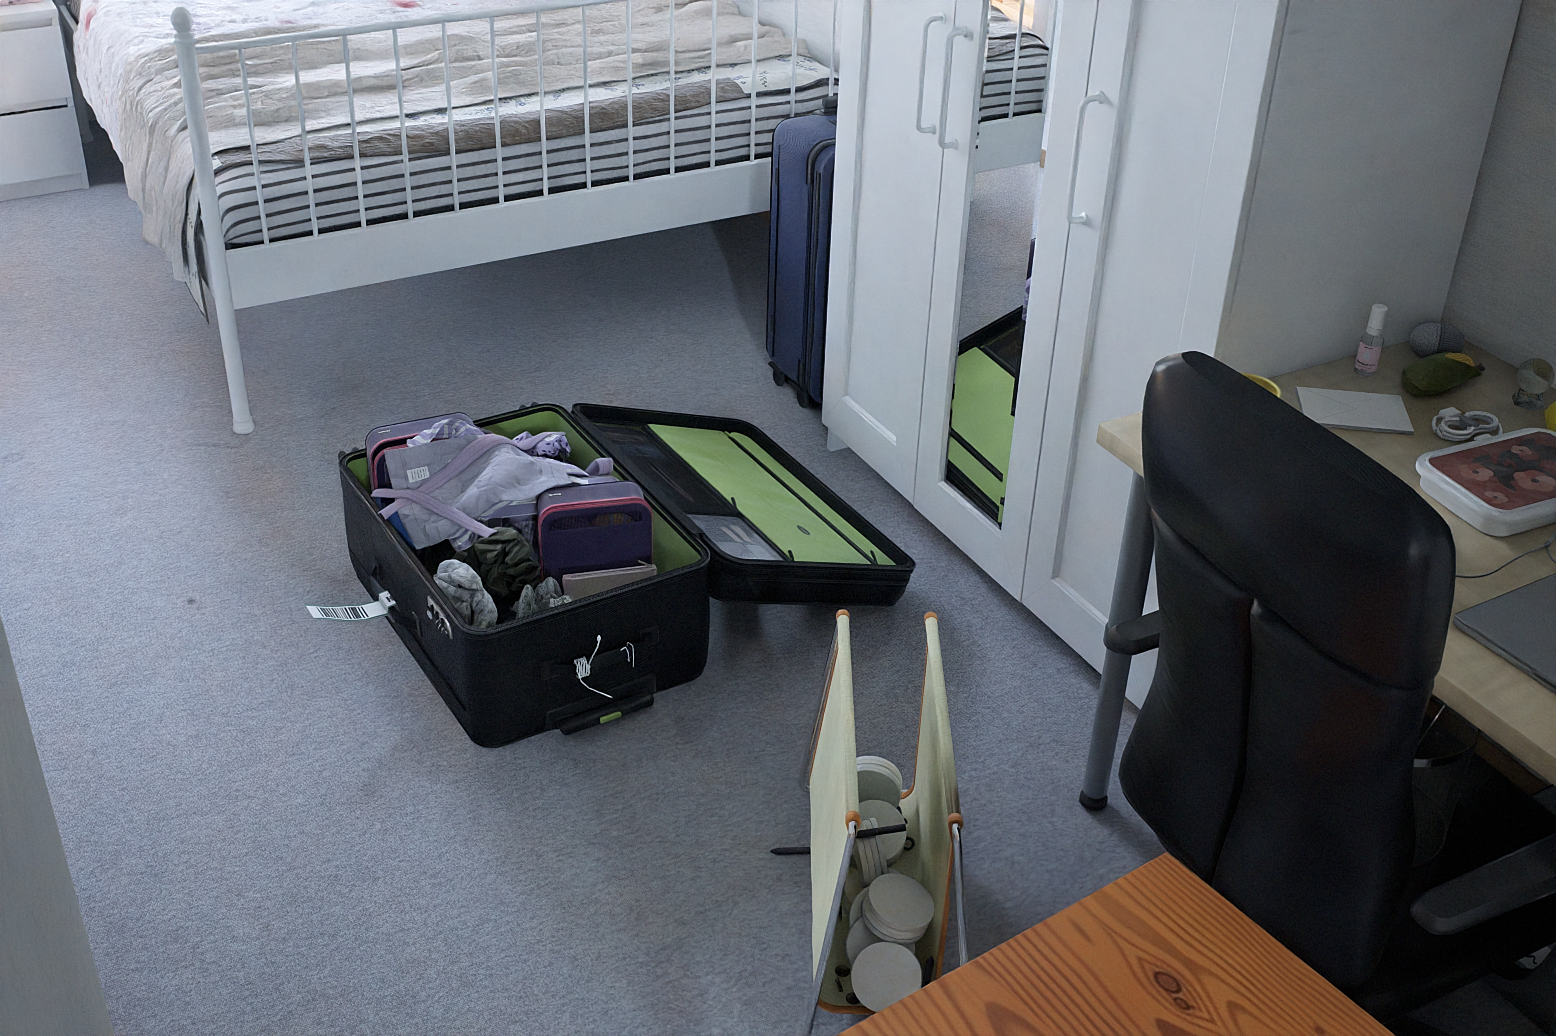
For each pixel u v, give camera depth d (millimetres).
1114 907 1912
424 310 4482
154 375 4141
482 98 4063
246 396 3886
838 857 2413
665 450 3579
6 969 638
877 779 2805
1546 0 2580
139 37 4414
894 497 3779
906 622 3389
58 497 3671
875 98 3375
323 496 3708
